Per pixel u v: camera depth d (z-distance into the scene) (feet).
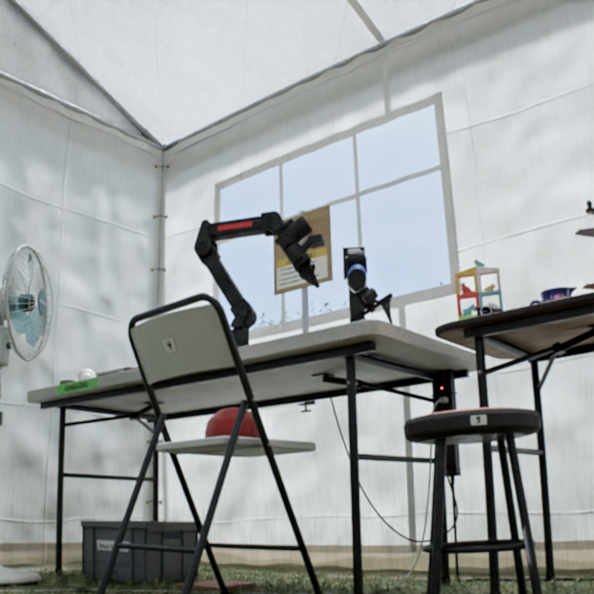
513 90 8.893
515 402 8.123
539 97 8.627
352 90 10.652
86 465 10.777
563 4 8.632
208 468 11.050
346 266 8.112
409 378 8.577
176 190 12.854
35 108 11.199
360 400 9.514
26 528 9.740
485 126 9.054
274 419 10.387
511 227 8.579
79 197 11.598
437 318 9.015
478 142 9.090
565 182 8.227
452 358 7.518
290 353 7.029
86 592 7.473
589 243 7.904
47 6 11.343
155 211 12.944
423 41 9.971
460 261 8.946
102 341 11.475
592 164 8.046
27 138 10.974
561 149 8.333
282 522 9.930
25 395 10.165
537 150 8.533
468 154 9.161
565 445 7.640
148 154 13.056
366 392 8.929
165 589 7.418
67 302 11.075
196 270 12.095
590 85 8.223
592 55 8.262
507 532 7.858
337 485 9.472
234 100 12.240
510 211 8.626
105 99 12.594
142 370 7.146
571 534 7.388
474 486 8.236
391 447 9.066
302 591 7.629
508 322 6.336
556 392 7.830
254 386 8.824
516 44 8.978
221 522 10.662
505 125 8.876
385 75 10.298
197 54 11.532
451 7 9.853
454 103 9.433
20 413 10.044
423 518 8.572
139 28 11.326
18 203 10.647
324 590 7.325
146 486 11.627
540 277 8.222
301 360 7.063
